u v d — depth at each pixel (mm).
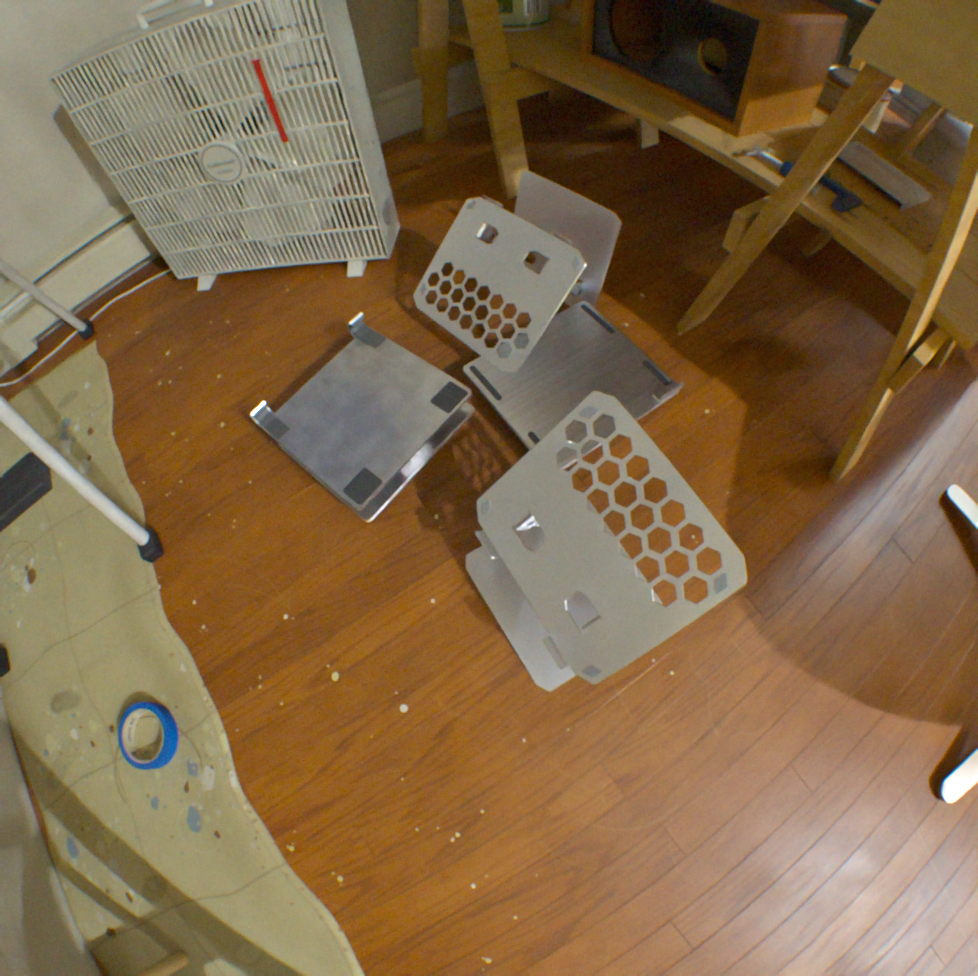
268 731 619
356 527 733
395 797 576
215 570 723
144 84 571
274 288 974
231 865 541
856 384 770
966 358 780
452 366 841
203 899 520
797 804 521
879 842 479
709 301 737
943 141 662
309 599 693
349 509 746
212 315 962
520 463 585
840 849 486
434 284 930
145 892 521
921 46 253
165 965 440
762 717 575
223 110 679
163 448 829
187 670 658
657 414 772
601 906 499
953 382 758
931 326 818
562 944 482
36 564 753
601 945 477
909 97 1025
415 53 910
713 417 763
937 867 445
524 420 738
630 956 467
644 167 1068
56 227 860
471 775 582
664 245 938
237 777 594
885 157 605
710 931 468
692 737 576
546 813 555
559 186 741
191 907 514
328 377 785
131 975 463
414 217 1031
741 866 499
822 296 861
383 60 1016
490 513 604
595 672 517
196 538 748
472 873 530
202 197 849
